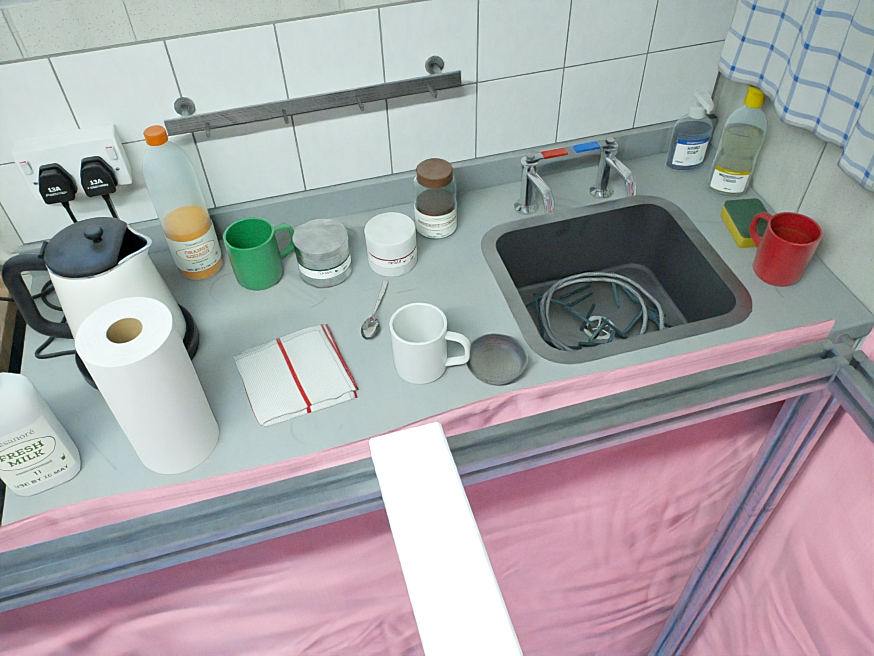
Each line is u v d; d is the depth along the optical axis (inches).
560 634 27.49
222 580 17.31
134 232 40.07
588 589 24.72
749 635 24.62
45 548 13.42
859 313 46.00
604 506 20.49
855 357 15.97
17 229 47.74
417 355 40.86
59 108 42.98
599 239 55.00
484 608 11.85
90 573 13.31
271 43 43.71
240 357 44.45
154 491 14.22
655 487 20.42
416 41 46.14
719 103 56.61
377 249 47.68
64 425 41.76
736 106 54.68
